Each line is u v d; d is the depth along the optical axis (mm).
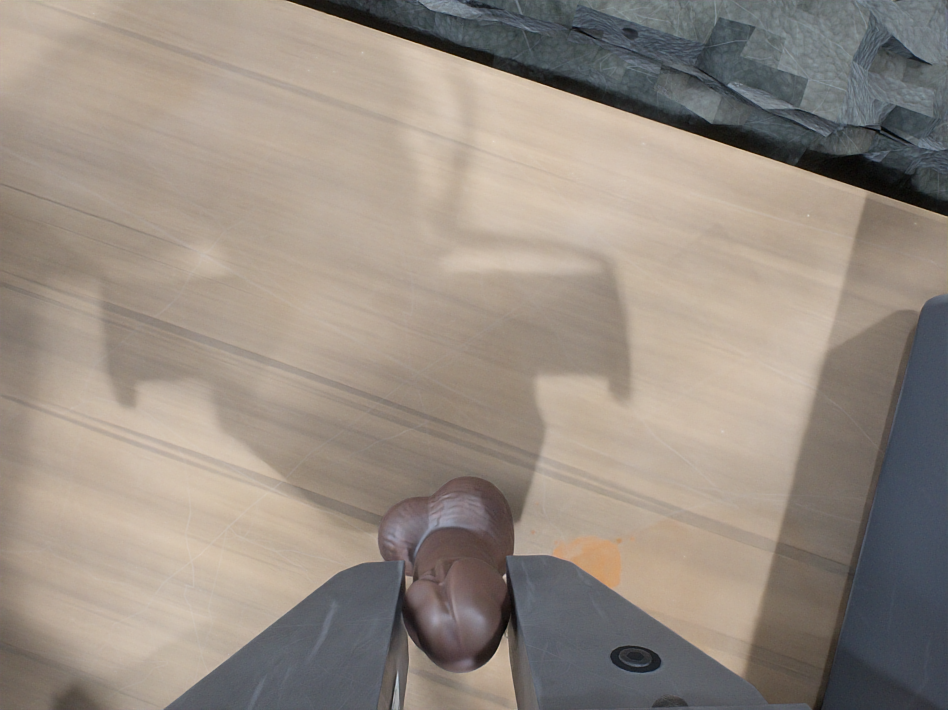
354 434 198
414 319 200
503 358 199
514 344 199
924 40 298
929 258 199
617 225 201
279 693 104
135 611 196
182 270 202
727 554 195
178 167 203
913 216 200
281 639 121
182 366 200
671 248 200
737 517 195
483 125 203
